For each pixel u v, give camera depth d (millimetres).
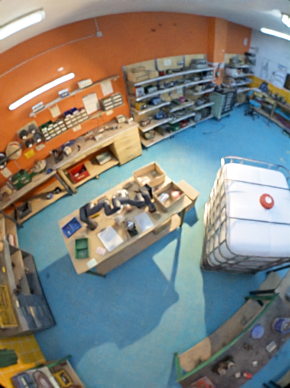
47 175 2579
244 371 725
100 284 2203
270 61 3123
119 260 2228
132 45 2196
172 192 2022
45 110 2252
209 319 1720
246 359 810
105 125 3084
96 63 2161
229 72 3548
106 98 2685
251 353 836
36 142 2511
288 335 801
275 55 2823
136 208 1956
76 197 3223
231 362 779
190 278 2123
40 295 1951
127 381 1247
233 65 3286
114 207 1541
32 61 1544
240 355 858
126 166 3549
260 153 3367
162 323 1787
